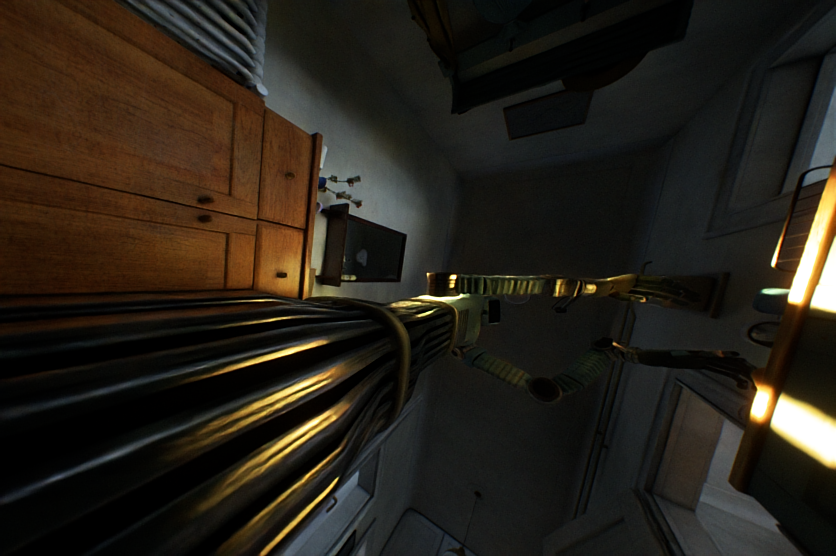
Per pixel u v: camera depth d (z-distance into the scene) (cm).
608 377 199.8
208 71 50.7
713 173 126.1
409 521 318.4
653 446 126.5
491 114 173.1
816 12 84.8
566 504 233.9
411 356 34.2
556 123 175.6
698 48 115.0
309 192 77.4
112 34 40.1
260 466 13.1
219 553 11.2
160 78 45.2
